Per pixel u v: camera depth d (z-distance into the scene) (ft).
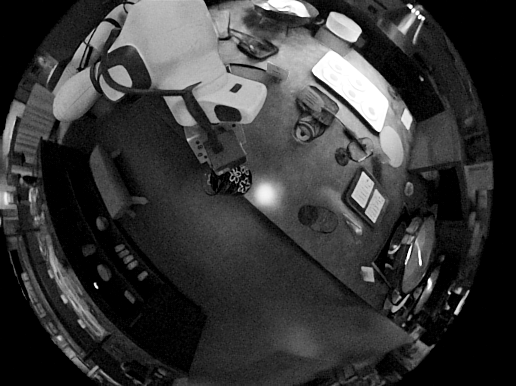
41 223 1.848
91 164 3.449
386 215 1.534
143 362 1.299
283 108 1.619
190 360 1.901
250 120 0.529
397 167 1.575
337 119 1.613
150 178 4.613
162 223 4.520
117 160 4.665
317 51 1.692
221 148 0.575
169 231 4.504
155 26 0.239
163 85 0.451
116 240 4.053
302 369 3.909
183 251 4.463
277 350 4.121
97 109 4.855
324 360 3.938
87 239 2.856
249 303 4.336
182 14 0.241
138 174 4.624
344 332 4.117
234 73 1.654
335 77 1.576
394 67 3.351
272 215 1.547
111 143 4.714
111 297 2.312
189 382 3.721
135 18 0.194
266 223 4.517
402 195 1.548
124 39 0.257
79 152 4.300
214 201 4.562
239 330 4.240
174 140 4.687
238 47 1.689
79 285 1.438
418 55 1.898
